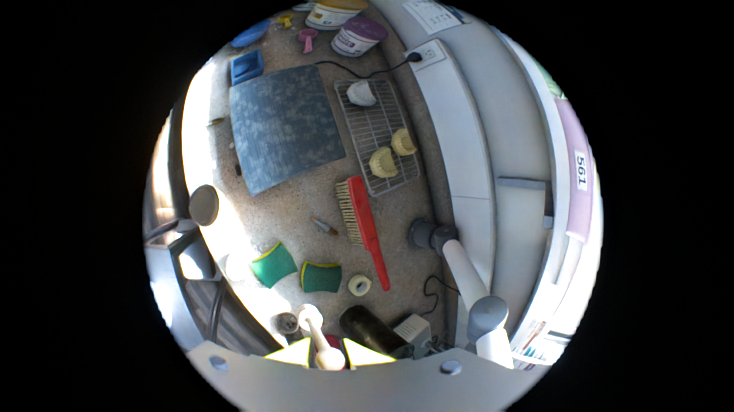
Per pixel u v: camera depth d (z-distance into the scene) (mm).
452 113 344
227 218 272
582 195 75
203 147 207
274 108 211
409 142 437
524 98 190
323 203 387
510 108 240
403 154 432
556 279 262
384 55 390
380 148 401
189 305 250
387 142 453
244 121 188
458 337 723
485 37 135
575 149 65
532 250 336
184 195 664
